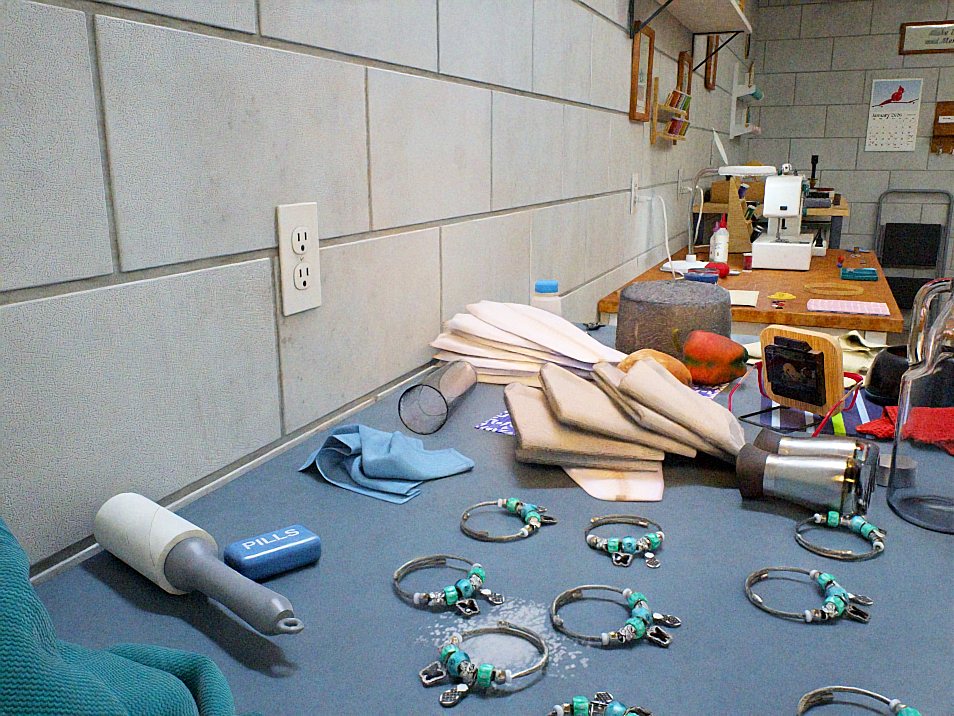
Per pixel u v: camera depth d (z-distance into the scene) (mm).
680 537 686
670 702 479
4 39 555
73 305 626
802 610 576
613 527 704
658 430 789
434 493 776
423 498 764
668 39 2668
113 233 659
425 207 1160
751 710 472
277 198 846
